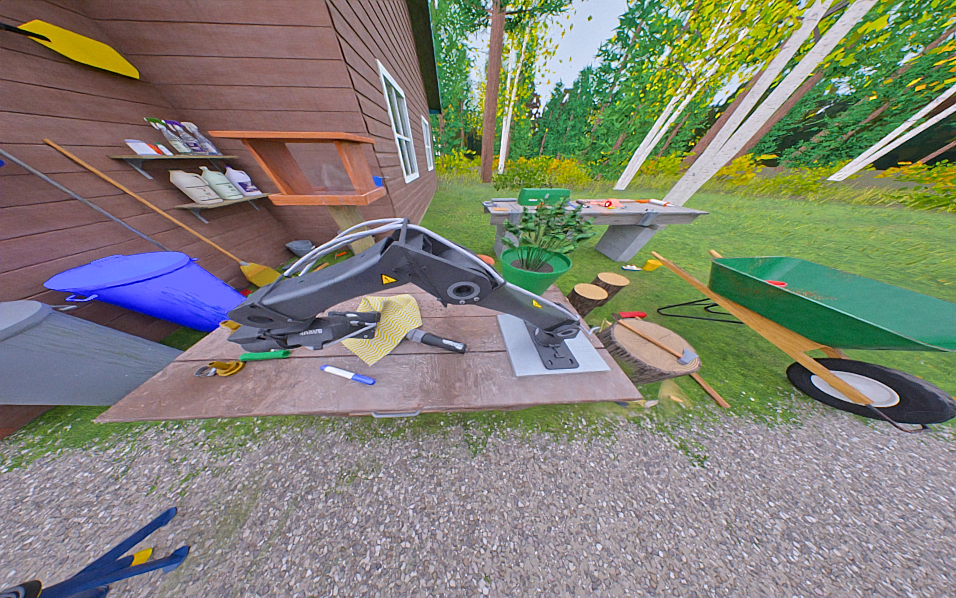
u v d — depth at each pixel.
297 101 1.452
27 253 0.943
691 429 0.928
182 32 1.186
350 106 1.485
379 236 2.502
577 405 1.015
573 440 0.889
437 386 0.373
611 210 1.855
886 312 0.977
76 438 0.883
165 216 1.345
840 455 0.850
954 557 0.633
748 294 1.106
